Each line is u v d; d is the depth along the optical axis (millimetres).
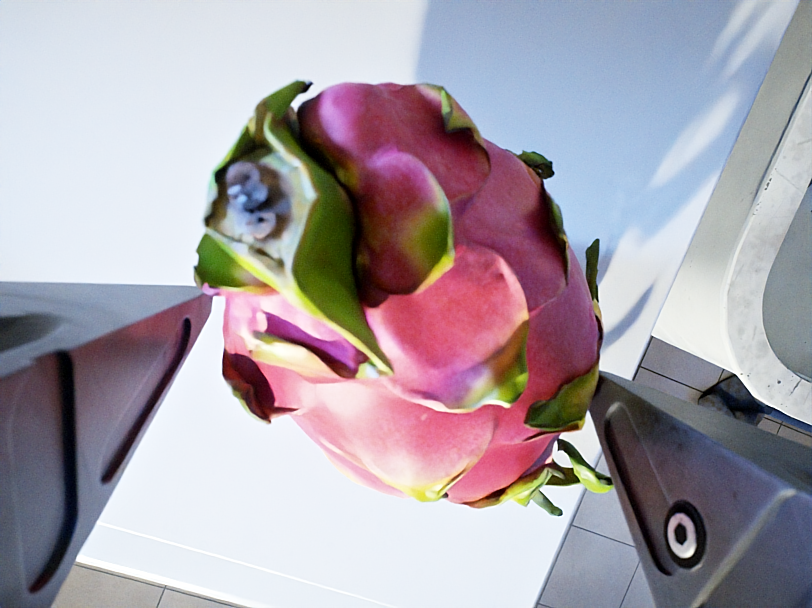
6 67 140
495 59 159
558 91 162
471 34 157
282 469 162
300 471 163
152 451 156
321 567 167
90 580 1094
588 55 163
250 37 148
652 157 169
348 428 87
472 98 159
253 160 57
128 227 149
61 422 53
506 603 178
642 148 168
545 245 85
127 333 63
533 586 179
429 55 156
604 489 134
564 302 92
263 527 163
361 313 69
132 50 144
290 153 55
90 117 144
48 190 145
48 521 55
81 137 145
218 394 157
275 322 73
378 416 84
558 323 91
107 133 145
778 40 171
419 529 171
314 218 54
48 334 55
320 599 171
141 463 156
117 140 146
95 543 159
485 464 100
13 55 140
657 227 172
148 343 70
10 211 144
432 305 74
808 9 331
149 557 162
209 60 147
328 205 58
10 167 143
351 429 87
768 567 61
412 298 73
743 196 317
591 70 163
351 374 73
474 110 159
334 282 63
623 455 92
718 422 84
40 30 141
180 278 152
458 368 77
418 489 95
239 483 161
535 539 177
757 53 170
